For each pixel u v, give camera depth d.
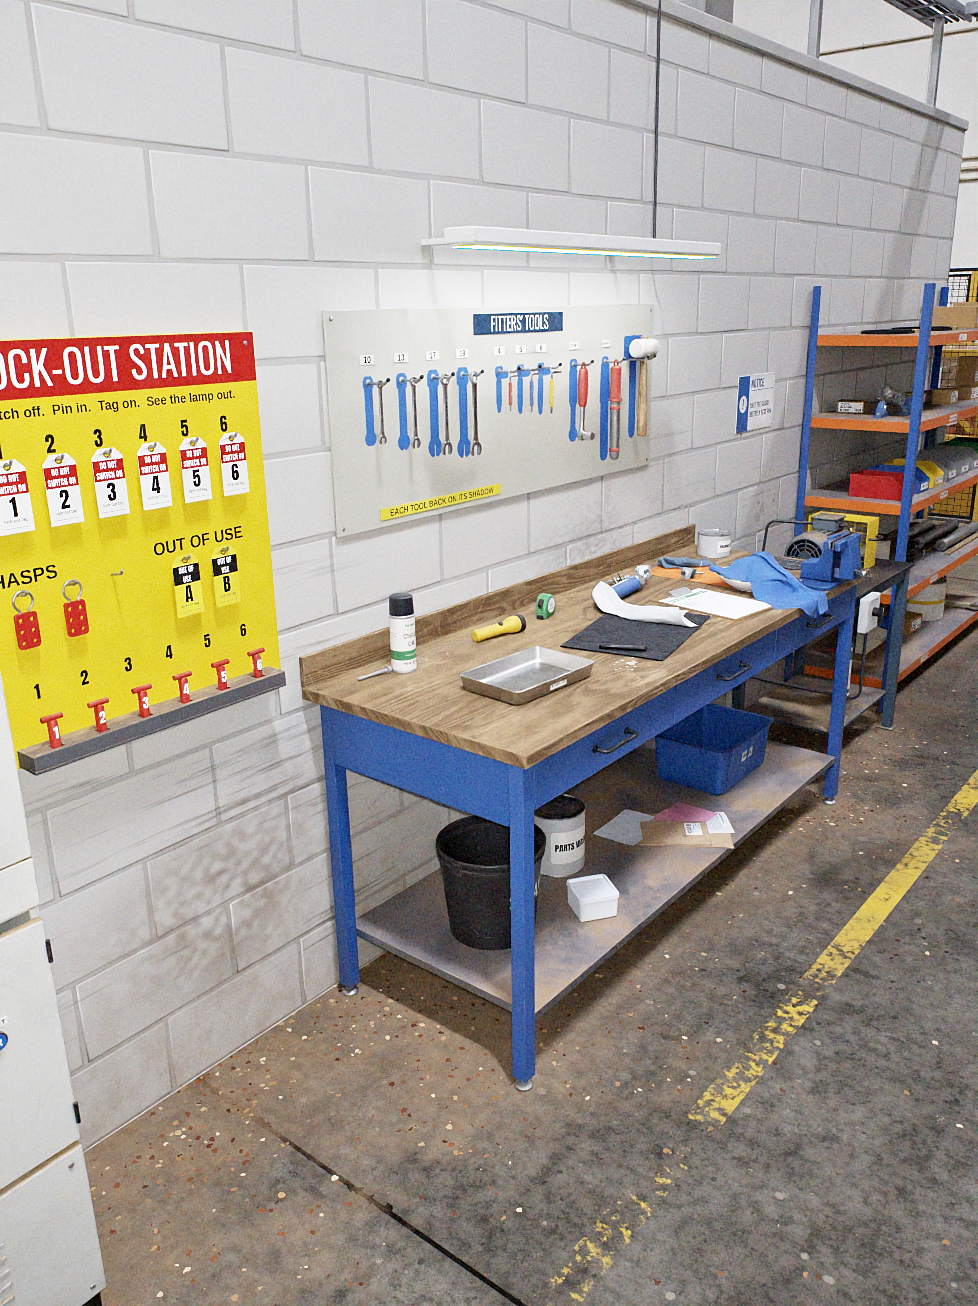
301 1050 2.668
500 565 3.161
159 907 2.395
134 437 2.101
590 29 3.022
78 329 1.992
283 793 2.634
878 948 3.048
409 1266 2.063
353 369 2.539
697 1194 2.219
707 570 3.666
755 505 4.481
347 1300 1.995
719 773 3.524
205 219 2.160
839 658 3.745
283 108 2.260
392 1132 2.399
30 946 1.660
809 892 3.342
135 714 2.198
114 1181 2.276
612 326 3.369
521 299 3.003
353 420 2.569
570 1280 2.028
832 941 3.085
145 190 2.047
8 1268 1.739
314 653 2.603
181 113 2.075
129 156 2.008
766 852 3.589
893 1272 2.034
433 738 2.350
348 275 2.487
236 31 2.136
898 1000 2.821
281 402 2.402
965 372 5.487
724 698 4.598
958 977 2.912
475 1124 2.418
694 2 4.696
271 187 2.272
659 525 3.868
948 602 5.847
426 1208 2.195
